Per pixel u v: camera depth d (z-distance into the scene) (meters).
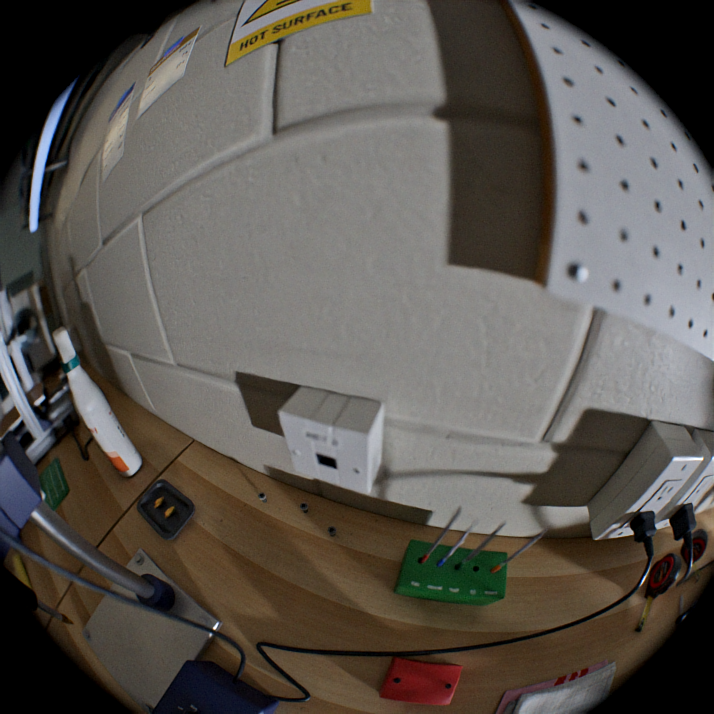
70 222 0.241
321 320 0.160
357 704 0.074
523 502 0.184
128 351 0.333
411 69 0.059
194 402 0.292
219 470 0.314
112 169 0.135
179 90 0.075
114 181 0.147
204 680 0.054
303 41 0.051
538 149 0.065
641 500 0.086
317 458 0.180
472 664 0.099
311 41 0.051
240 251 0.152
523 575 0.171
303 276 0.148
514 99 0.053
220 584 0.174
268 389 0.220
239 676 0.076
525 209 0.087
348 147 0.097
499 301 0.116
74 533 0.065
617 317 0.088
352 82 0.072
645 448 0.097
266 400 0.225
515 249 0.099
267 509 0.268
